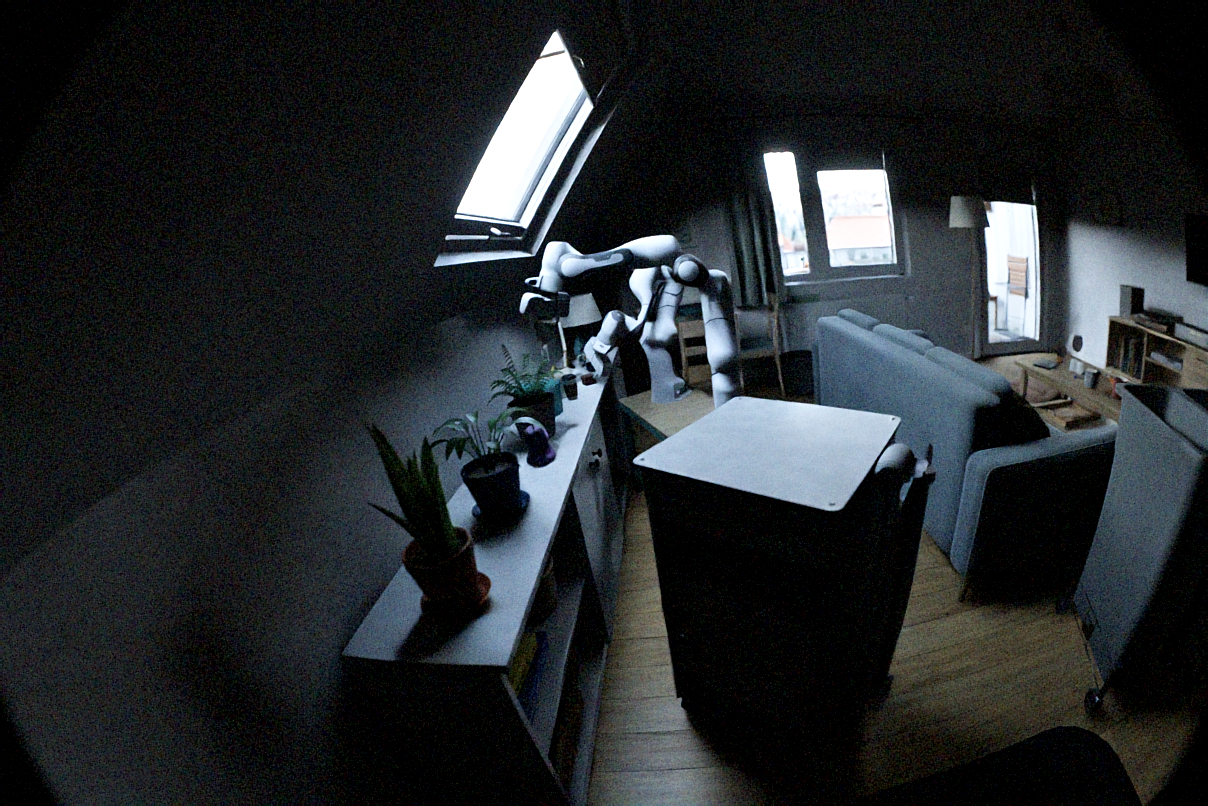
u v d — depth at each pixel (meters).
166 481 0.488
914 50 1.775
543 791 0.904
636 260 1.546
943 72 2.022
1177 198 1.370
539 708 0.984
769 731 1.079
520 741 0.816
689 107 3.201
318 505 0.830
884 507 0.784
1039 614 1.178
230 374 0.580
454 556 0.805
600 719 1.356
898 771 0.924
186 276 0.400
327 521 0.850
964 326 3.688
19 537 0.226
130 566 0.401
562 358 2.985
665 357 2.280
